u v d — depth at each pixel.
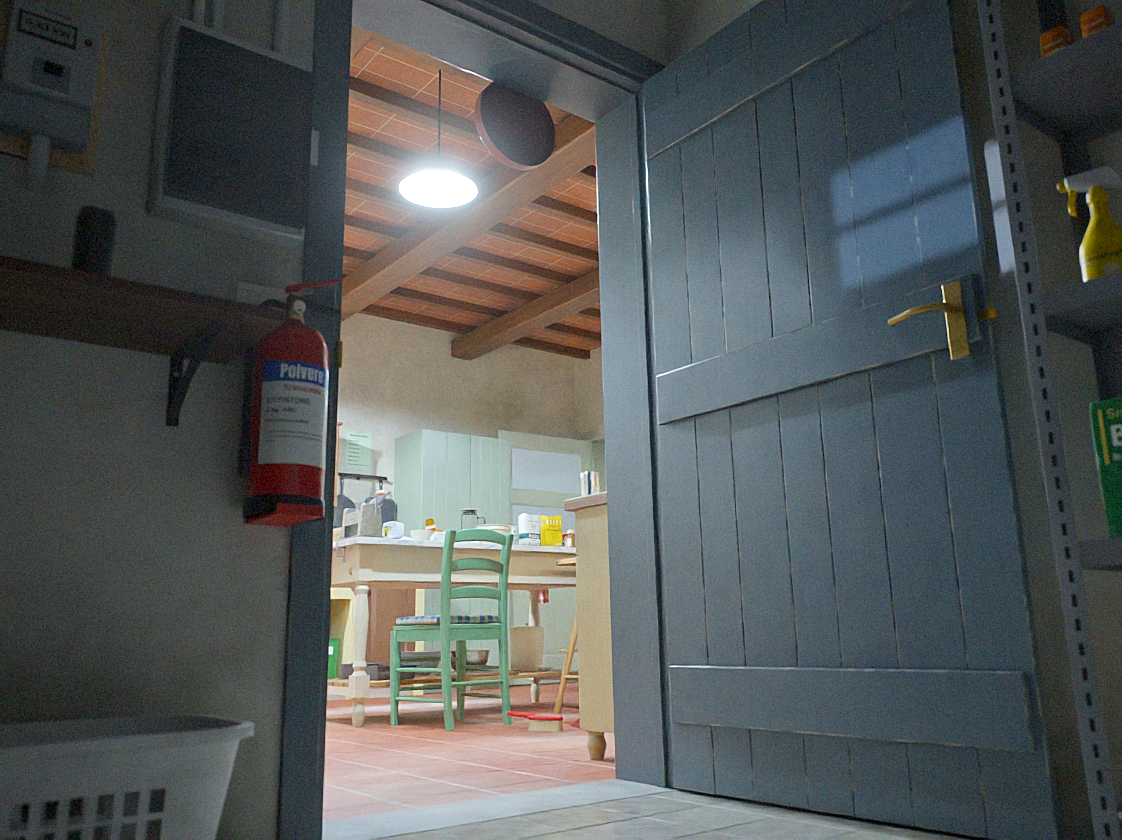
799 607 2.128
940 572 1.867
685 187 2.613
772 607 2.189
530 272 6.555
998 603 1.766
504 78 2.792
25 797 1.212
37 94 1.690
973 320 1.860
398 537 4.518
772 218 2.340
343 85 2.161
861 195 2.133
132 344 1.735
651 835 1.855
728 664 2.274
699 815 2.047
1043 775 1.664
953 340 1.885
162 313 1.575
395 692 4.319
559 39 2.647
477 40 2.612
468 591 4.232
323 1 2.171
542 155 2.929
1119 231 1.584
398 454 7.369
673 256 2.617
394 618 6.502
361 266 6.325
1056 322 1.687
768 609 2.197
